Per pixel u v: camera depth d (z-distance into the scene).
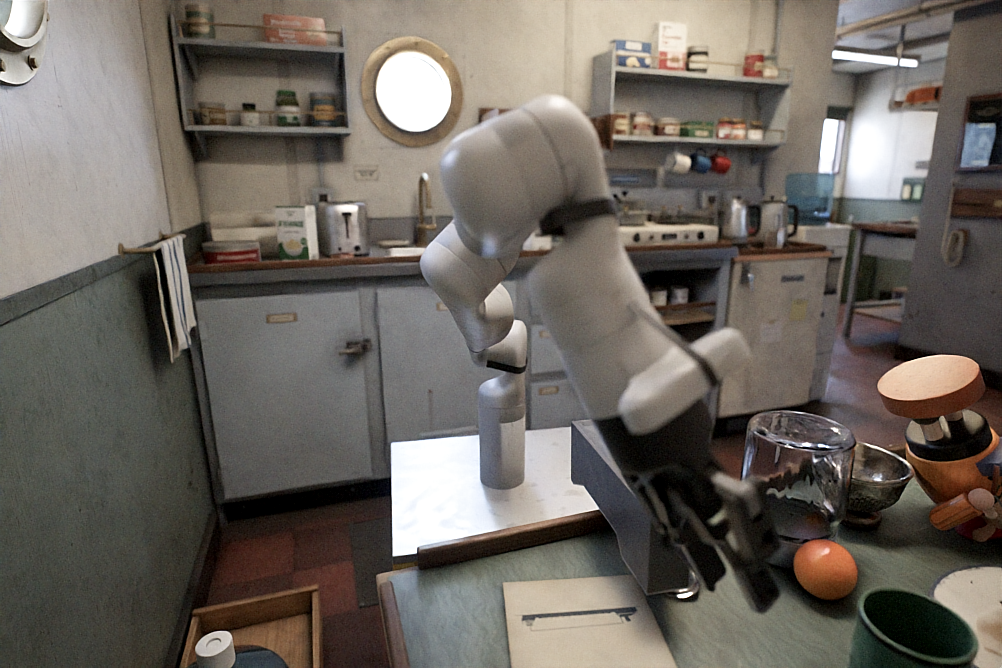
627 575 0.631
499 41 2.399
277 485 1.962
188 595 1.484
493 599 0.600
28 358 0.816
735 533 0.348
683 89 2.736
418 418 2.076
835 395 3.192
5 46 0.780
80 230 1.039
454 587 0.618
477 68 2.396
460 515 1.030
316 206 2.282
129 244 1.308
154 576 1.265
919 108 3.677
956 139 3.365
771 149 2.835
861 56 4.403
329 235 1.971
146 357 1.361
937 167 3.486
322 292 1.873
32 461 0.800
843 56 4.349
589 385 0.365
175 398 1.584
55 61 0.987
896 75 3.783
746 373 2.575
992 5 3.110
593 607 0.583
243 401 1.856
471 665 0.516
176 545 1.456
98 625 0.957
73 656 0.858
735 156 2.926
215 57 2.076
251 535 1.926
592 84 2.575
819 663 0.515
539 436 1.352
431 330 2.012
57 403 0.892
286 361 1.871
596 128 2.402
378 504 2.122
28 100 0.879
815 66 2.956
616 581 0.621
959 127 3.342
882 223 4.020
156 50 1.693
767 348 2.581
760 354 2.576
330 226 1.964
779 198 3.085
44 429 0.843
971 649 0.428
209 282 1.716
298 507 2.076
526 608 0.582
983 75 3.192
